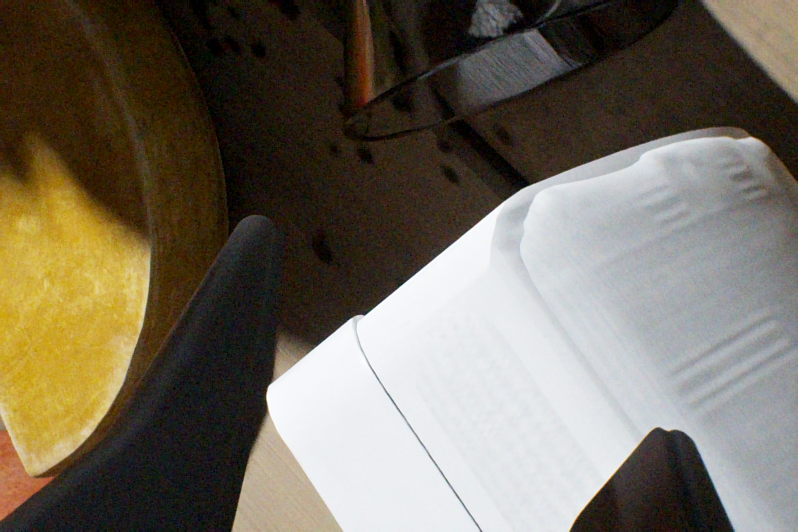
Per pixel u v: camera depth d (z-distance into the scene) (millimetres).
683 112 283
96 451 78
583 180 195
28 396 354
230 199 347
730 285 196
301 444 193
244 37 337
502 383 181
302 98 331
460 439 184
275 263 102
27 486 390
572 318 181
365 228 327
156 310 333
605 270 186
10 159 342
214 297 94
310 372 195
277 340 346
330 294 335
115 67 324
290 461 350
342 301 334
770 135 274
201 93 342
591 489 177
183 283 335
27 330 350
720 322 191
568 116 296
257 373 91
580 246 186
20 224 344
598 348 180
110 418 345
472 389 182
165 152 328
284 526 354
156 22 339
